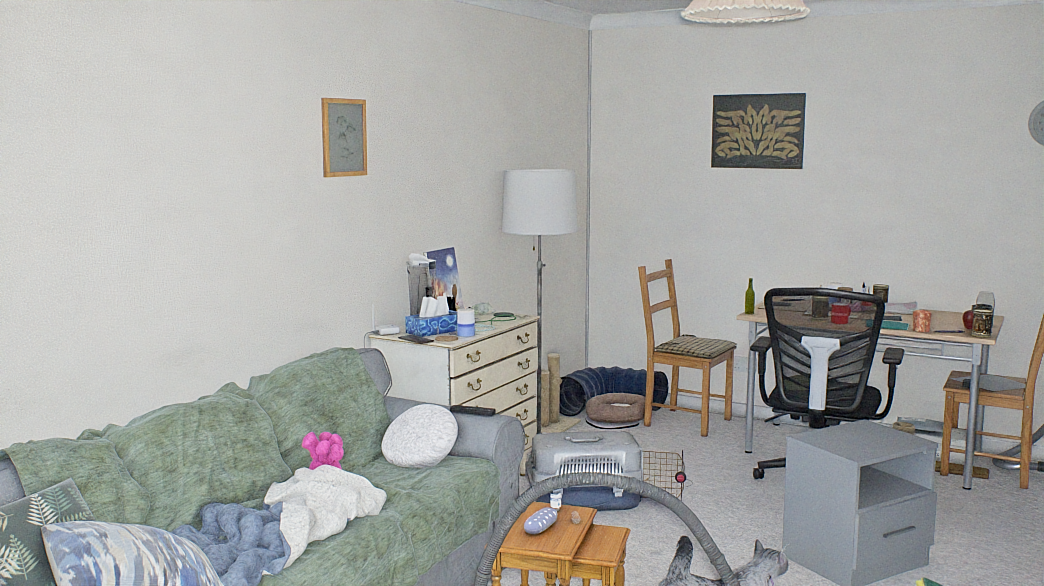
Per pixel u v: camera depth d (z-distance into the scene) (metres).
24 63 2.735
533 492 2.139
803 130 5.286
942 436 4.840
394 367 4.132
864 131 5.147
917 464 3.723
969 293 4.998
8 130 2.710
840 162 5.231
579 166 5.889
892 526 3.562
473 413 3.681
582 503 4.233
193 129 3.280
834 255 5.315
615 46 5.792
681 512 2.126
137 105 3.076
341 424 3.476
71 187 2.895
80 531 2.292
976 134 4.879
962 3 4.824
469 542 3.454
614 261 5.992
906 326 4.616
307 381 3.439
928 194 5.031
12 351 2.772
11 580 2.287
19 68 2.724
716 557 2.132
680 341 5.485
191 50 3.246
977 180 4.906
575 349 6.043
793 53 5.276
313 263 3.860
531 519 2.964
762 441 5.232
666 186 5.752
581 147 5.893
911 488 3.685
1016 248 4.859
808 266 5.395
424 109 4.437
